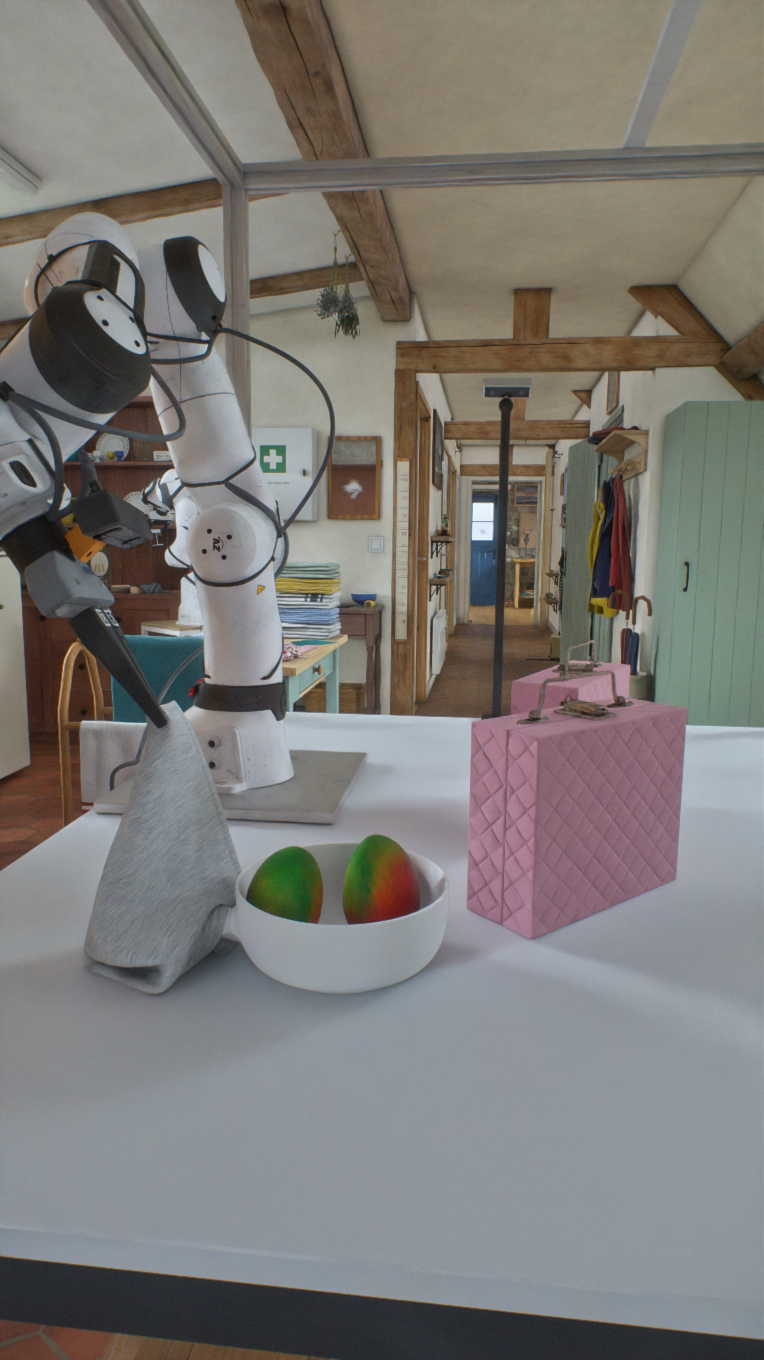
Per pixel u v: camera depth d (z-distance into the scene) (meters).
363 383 4.721
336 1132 0.512
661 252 3.956
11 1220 0.443
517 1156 0.494
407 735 1.567
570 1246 0.431
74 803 3.733
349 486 4.793
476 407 8.534
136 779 0.691
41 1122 0.518
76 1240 0.436
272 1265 0.425
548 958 0.730
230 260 1.610
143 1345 1.226
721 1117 0.529
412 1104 0.538
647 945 0.755
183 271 1.004
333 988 0.647
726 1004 0.659
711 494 4.110
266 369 4.773
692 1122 0.524
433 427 6.272
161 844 0.700
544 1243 0.432
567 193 3.302
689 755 1.440
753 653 4.197
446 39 2.300
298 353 4.739
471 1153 0.496
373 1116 0.527
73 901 0.834
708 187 3.233
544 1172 0.481
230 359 1.637
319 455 4.809
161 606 4.596
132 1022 0.626
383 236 3.406
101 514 0.627
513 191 3.288
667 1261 0.422
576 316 5.084
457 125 2.773
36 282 0.839
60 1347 1.221
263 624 1.157
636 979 0.696
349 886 0.718
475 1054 0.592
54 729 4.779
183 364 1.103
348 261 4.062
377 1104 0.538
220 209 3.313
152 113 2.580
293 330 4.724
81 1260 0.438
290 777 1.217
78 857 0.949
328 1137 0.508
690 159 1.504
